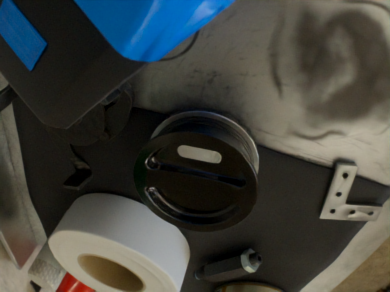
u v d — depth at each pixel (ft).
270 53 0.601
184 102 0.725
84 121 0.765
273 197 0.822
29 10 0.244
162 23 0.215
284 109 0.669
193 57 0.651
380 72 0.548
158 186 0.678
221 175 0.643
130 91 0.684
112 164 0.902
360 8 0.486
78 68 0.272
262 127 0.712
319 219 0.829
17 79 0.336
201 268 1.063
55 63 0.282
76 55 0.261
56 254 1.003
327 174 0.730
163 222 0.941
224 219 0.690
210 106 0.714
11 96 0.715
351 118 0.634
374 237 0.835
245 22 0.575
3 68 0.334
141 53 0.243
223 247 1.016
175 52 0.653
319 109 0.643
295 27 0.553
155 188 0.715
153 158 0.663
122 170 0.907
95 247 0.863
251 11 0.558
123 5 0.200
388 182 0.703
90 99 0.339
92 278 1.051
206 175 0.645
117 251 0.835
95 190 1.001
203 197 0.696
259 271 1.058
